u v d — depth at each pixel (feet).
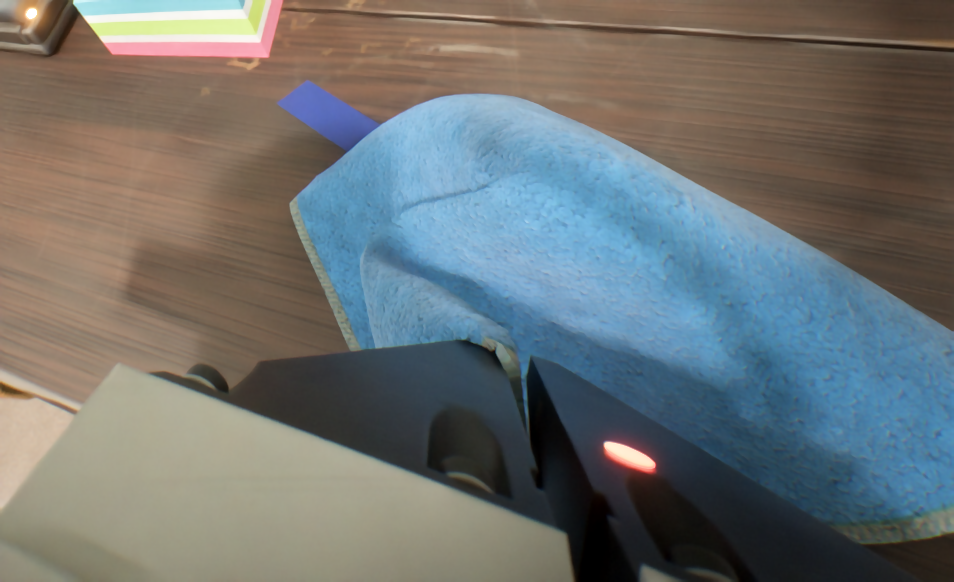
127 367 0.221
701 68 0.684
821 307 0.416
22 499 0.172
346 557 0.164
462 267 0.513
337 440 0.211
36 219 0.849
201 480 0.181
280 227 0.731
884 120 0.602
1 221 0.866
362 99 0.798
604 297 0.450
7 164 0.926
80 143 0.905
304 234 0.696
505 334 0.351
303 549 0.165
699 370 0.433
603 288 0.446
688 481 0.243
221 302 0.700
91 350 0.715
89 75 0.982
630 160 0.454
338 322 0.641
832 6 0.680
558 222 0.444
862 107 0.614
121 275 0.759
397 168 0.638
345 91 0.814
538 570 0.166
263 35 0.871
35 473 0.179
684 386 0.447
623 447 0.258
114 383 0.214
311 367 0.273
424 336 0.386
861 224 0.560
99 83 0.965
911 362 0.406
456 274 0.518
